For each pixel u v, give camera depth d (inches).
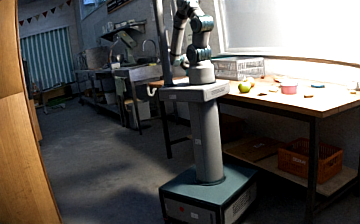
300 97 63.51
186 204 71.47
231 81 94.52
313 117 56.00
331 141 86.70
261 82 87.17
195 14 60.21
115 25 198.50
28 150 65.50
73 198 102.52
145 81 158.28
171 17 146.04
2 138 61.48
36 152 66.62
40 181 68.86
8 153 63.12
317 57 79.90
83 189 108.46
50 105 303.67
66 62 345.59
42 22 314.54
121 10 200.36
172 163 120.56
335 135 84.56
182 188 73.81
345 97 60.54
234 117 116.20
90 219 88.14
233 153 100.65
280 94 68.29
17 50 57.65
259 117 114.40
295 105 57.13
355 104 57.65
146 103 170.29
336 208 74.78
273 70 99.89
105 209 92.86
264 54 99.47
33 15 305.03
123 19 201.84
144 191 101.14
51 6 312.81
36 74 331.11
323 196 81.75
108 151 144.99
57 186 113.86
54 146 167.52
